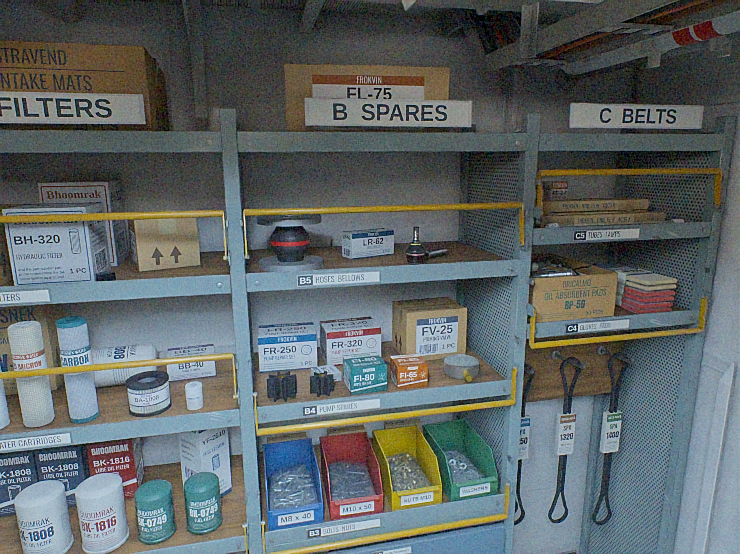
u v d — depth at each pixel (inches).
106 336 60.46
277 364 58.40
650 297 58.13
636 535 71.50
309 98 44.01
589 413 78.94
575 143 50.59
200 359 46.46
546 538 82.43
